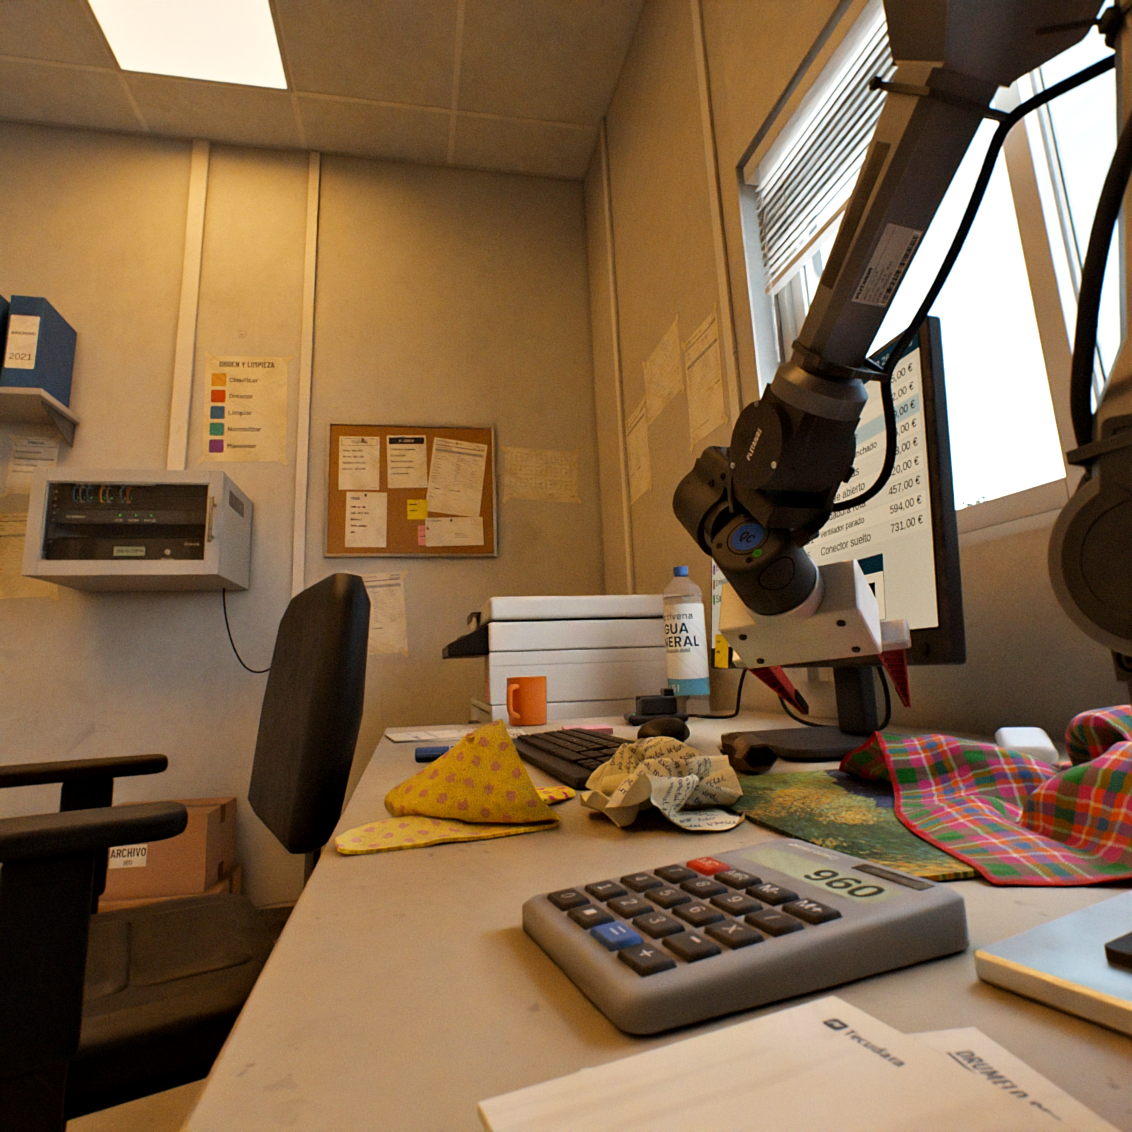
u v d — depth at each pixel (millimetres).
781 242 1442
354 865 383
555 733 921
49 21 2198
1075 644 761
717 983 203
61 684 2243
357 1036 200
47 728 2210
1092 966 206
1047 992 201
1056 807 367
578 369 2836
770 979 209
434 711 2459
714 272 1695
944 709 952
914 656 614
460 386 2721
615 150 2534
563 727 1130
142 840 636
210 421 2503
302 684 924
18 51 2298
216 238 2645
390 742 1078
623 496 2393
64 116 2568
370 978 238
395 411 2649
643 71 2220
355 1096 171
